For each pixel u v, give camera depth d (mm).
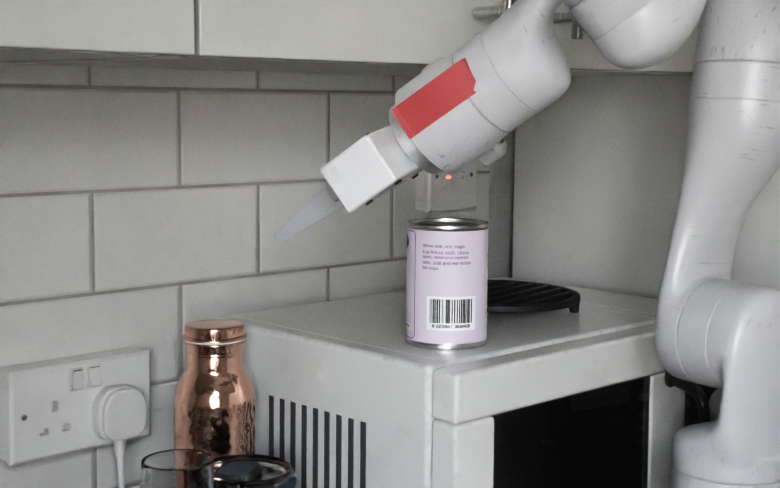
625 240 1448
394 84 1447
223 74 1280
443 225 1109
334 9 952
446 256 1069
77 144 1173
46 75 1146
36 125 1144
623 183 1445
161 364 1259
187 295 1273
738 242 1341
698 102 1023
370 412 1069
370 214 1439
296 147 1354
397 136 877
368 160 846
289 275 1363
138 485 1253
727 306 997
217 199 1288
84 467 1209
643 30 795
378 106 1433
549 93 840
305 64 1028
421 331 1085
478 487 1022
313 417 1125
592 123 1472
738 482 1003
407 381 1033
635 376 1168
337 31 956
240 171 1305
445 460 1007
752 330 982
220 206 1292
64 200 1169
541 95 839
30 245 1150
